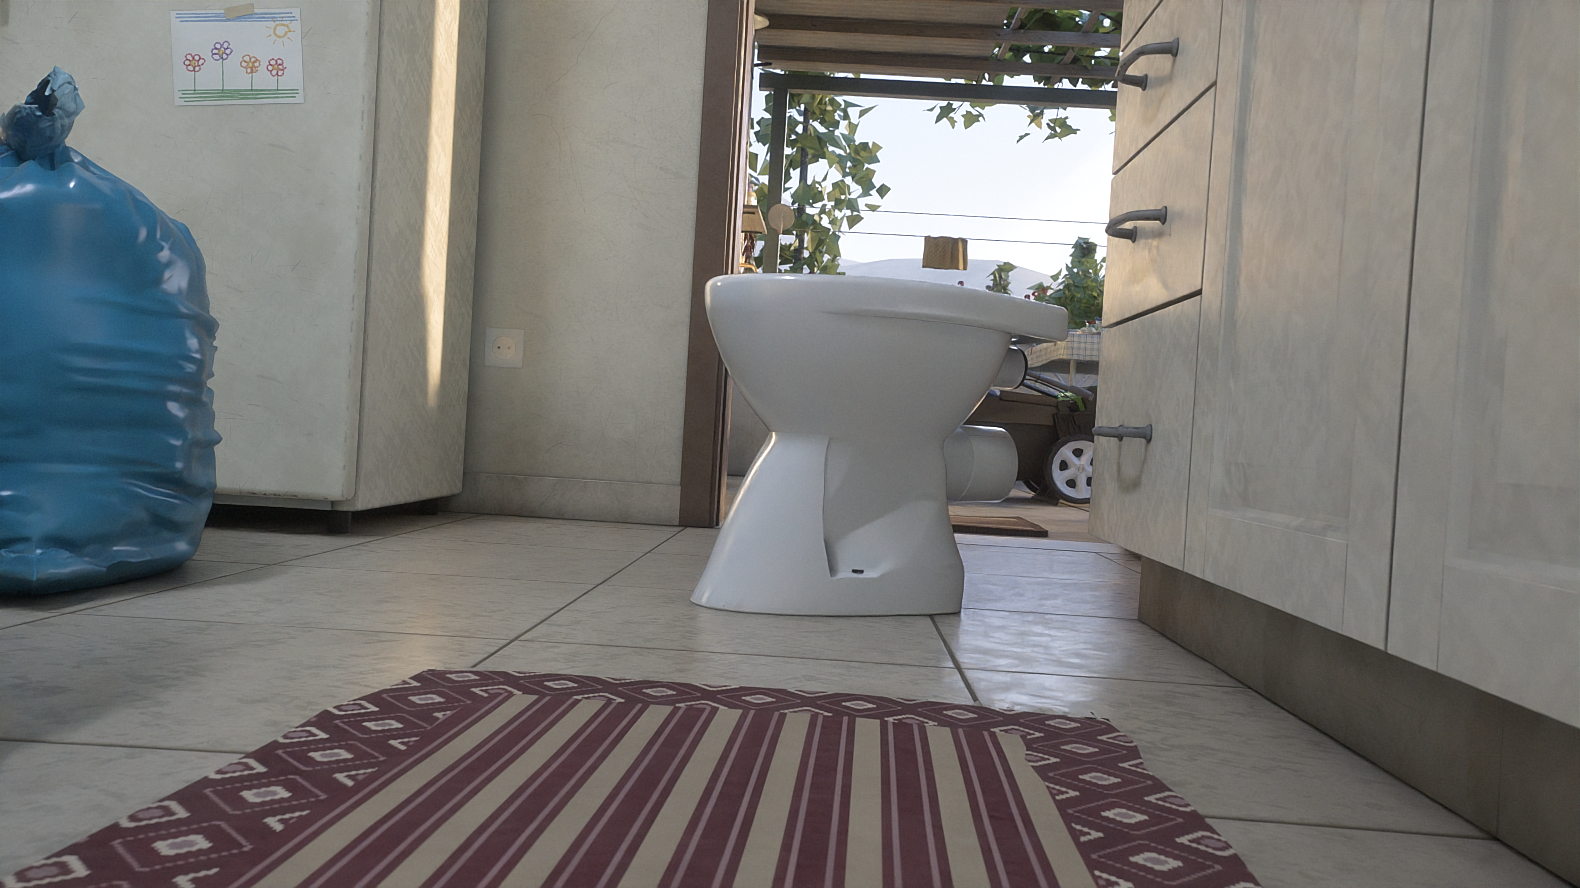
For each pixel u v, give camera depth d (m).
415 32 2.140
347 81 1.937
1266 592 0.942
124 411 1.303
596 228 2.585
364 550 1.830
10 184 1.270
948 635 1.365
